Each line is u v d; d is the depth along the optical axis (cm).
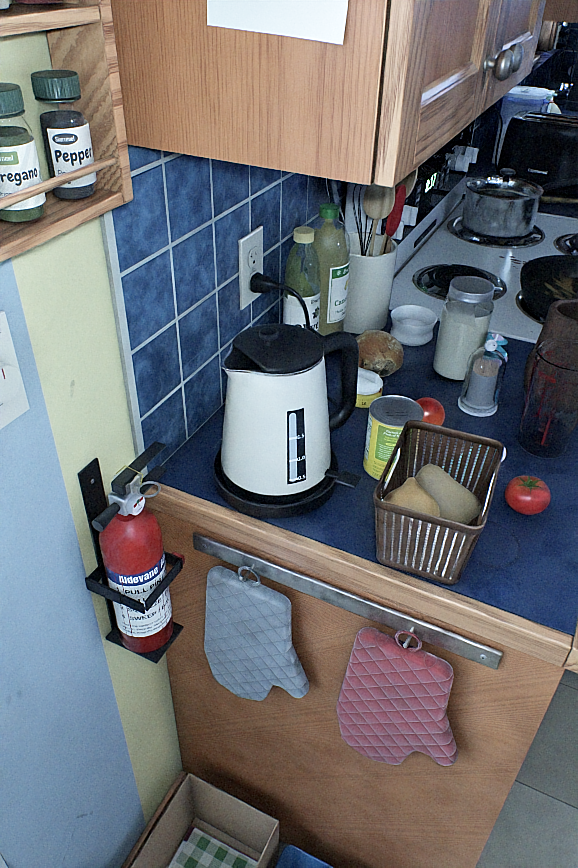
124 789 122.3
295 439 86.4
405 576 84.1
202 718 128.8
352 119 58.0
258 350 83.7
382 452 95.1
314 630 97.2
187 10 59.2
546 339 105.7
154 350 89.4
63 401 76.9
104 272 77.0
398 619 86.4
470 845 110.0
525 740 89.4
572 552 87.9
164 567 91.7
